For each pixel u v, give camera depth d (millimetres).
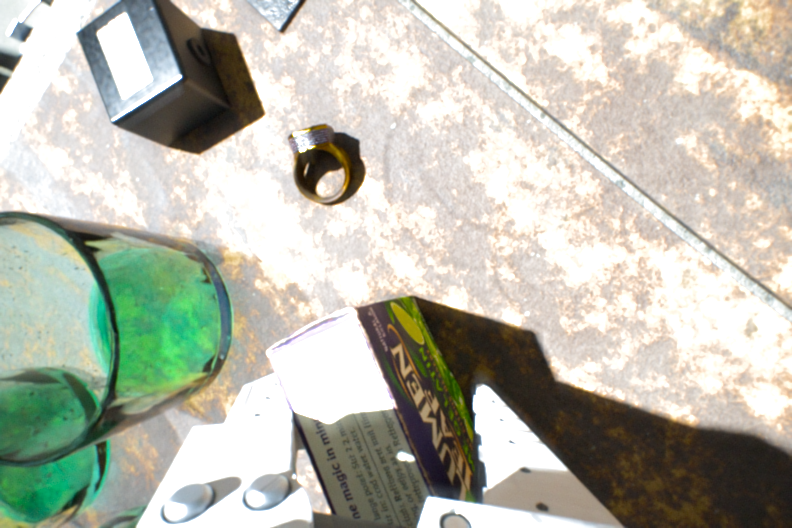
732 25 133
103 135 199
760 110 132
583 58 144
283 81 173
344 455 93
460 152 155
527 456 79
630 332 142
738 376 135
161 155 191
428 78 157
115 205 199
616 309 143
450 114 155
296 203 173
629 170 141
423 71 158
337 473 94
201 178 185
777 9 130
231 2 178
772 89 131
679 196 138
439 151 157
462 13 154
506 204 151
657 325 140
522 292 151
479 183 154
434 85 157
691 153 137
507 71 151
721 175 135
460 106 154
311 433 95
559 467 75
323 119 169
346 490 93
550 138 147
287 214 175
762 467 134
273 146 175
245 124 179
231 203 182
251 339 181
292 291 175
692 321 137
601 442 146
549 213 147
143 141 193
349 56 165
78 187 204
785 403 132
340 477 94
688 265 137
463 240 156
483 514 54
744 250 134
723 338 135
